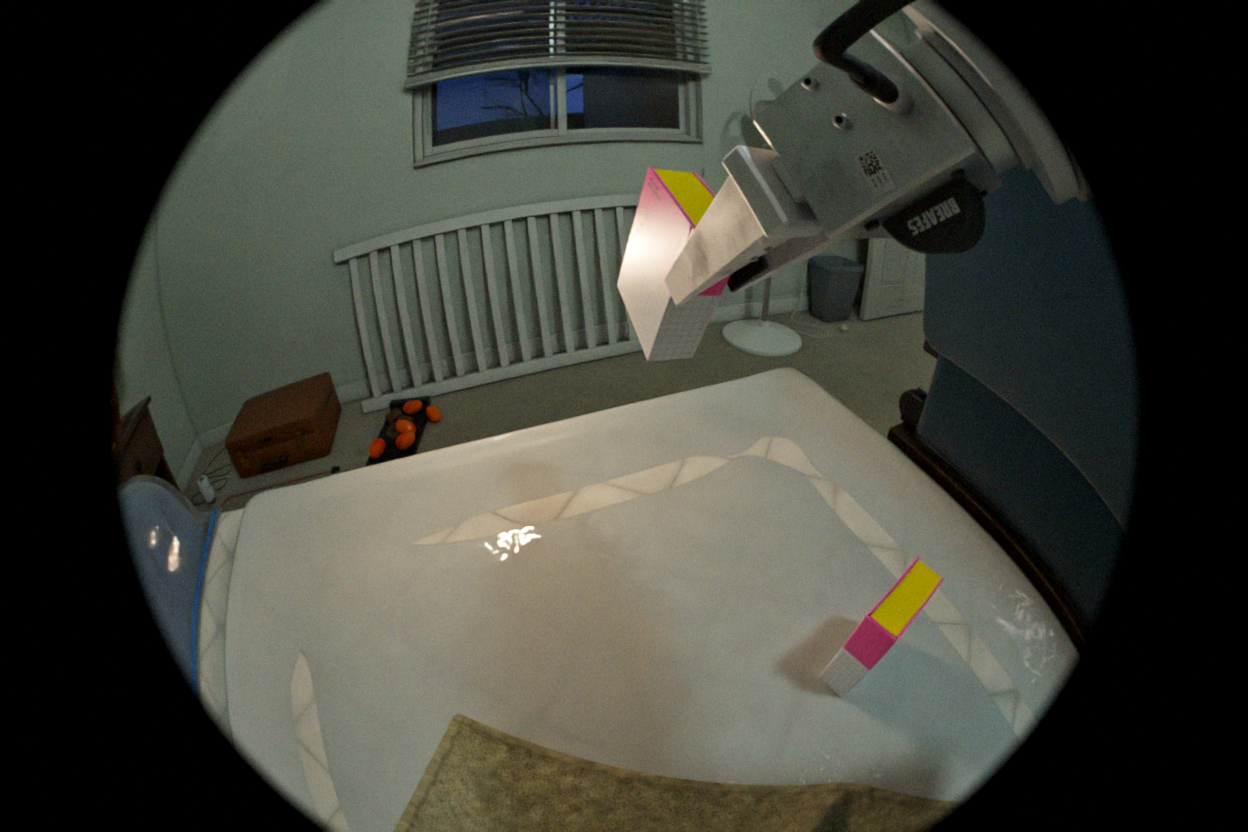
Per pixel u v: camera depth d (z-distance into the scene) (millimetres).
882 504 443
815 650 309
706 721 267
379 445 1327
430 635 328
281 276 1293
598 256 1828
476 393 1705
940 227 105
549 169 1554
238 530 393
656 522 446
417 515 451
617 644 332
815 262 2126
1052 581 323
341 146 1145
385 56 988
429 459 1370
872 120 93
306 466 1323
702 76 1508
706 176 1794
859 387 1684
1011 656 227
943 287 435
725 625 342
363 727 232
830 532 419
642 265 272
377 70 1015
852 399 1609
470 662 310
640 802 205
